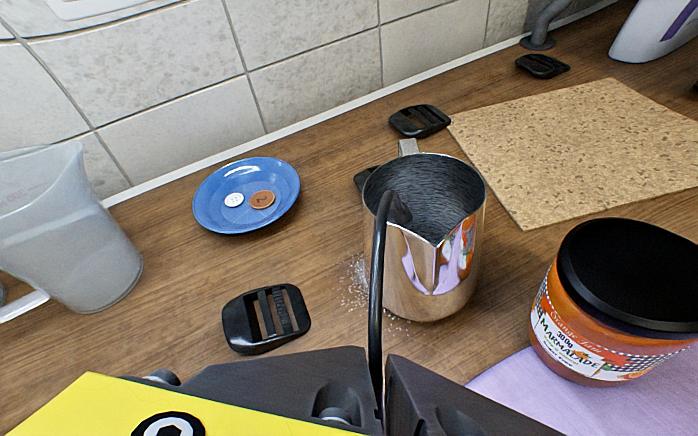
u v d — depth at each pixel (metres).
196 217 0.333
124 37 0.307
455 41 0.460
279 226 0.339
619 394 0.216
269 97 0.399
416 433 0.066
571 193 0.316
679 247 0.182
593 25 0.503
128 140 0.362
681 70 0.408
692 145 0.333
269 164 0.375
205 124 0.386
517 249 0.290
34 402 0.262
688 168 0.317
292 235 0.330
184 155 0.398
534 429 0.070
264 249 0.324
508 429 0.067
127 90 0.333
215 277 0.311
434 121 0.396
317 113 0.437
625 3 0.524
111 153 0.364
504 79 0.446
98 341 0.286
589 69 0.437
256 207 0.349
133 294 0.311
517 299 0.264
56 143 0.336
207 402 0.050
